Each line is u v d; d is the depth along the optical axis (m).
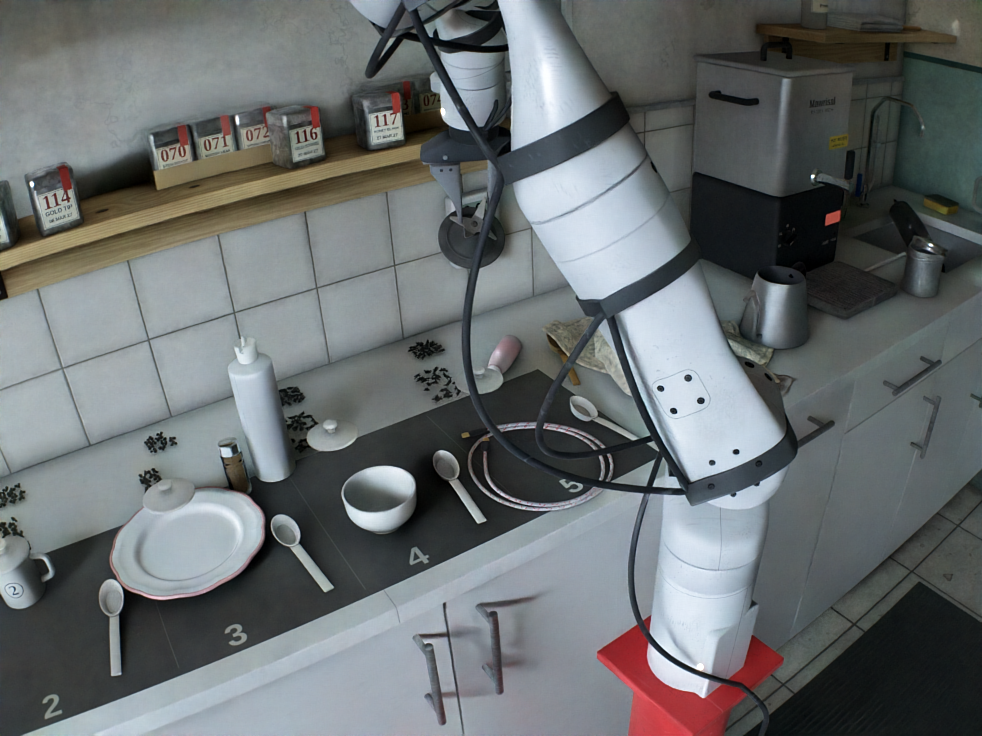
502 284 1.502
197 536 0.944
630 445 0.623
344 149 1.108
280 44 1.085
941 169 2.042
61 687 0.720
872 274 1.545
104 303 1.078
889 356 1.319
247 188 0.985
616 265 0.474
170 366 1.182
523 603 1.007
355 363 1.351
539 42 0.426
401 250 1.345
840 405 1.316
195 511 0.988
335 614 0.835
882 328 1.374
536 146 0.446
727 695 0.675
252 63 1.073
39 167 0.950
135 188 1.020
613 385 1.245
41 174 0.833
